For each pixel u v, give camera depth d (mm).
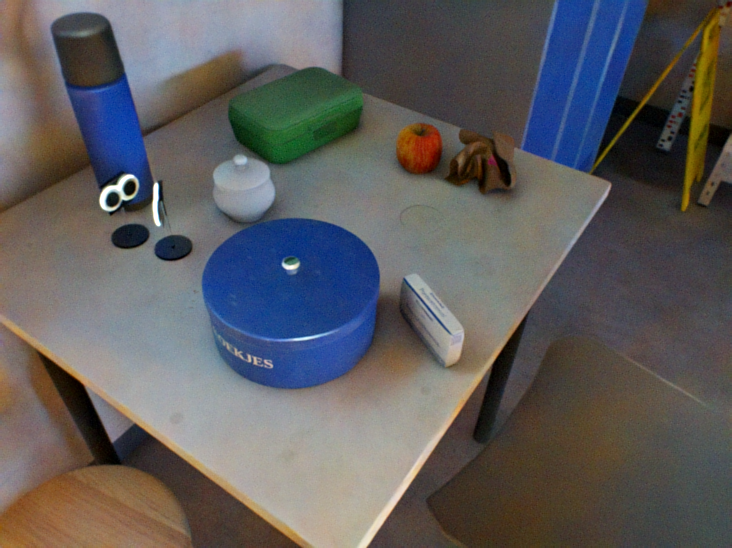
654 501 914
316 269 696
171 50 1048
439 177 990
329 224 757
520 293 806
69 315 752
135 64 1000
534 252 865
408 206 932
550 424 997
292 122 963
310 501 592
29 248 837
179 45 1058
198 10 1061
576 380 1051
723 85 2370
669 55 2420
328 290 673
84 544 842
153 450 1438
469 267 839
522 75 1240
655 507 908
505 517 871
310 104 997
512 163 981
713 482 933
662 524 890
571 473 938
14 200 922
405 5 1302
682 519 896
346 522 578
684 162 2407
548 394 1038
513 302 793
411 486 1395
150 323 747
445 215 919
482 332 755
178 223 885
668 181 2309
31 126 896
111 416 1320
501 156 959
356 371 705
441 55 1320
